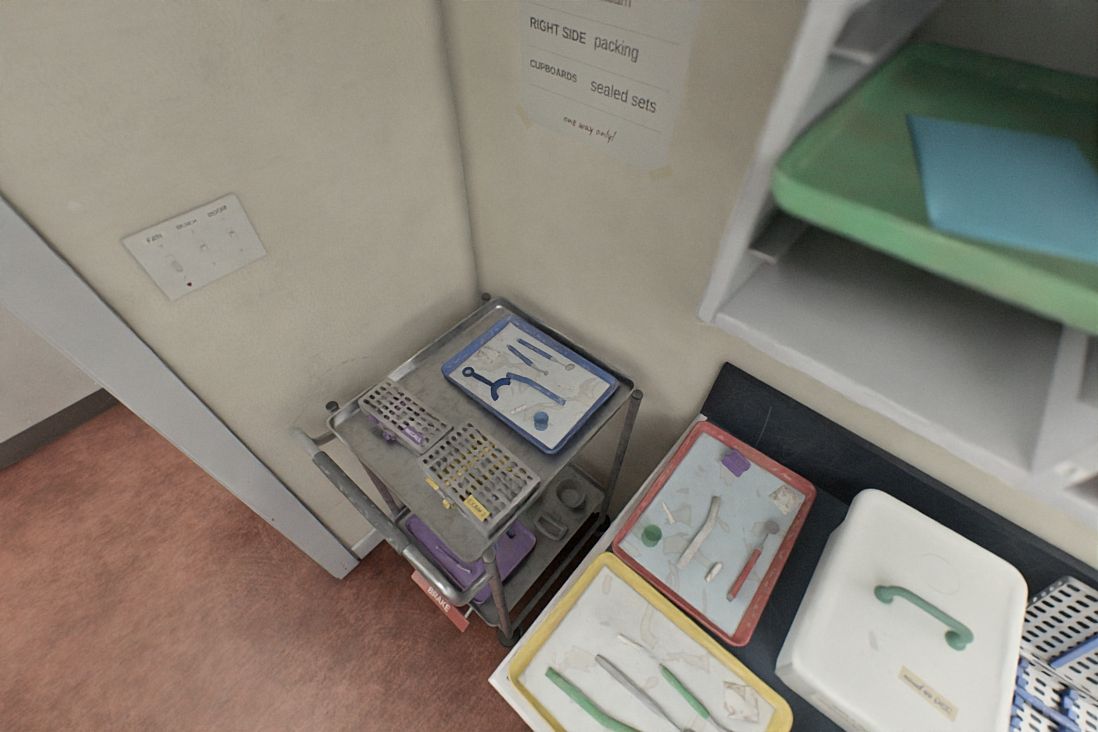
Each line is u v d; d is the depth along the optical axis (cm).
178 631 147.0
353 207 89.7
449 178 104.1
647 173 74.9
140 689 137.5
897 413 38.5
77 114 55.3
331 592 154.9
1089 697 66.9
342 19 71.4
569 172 85.5
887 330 43.4
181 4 57.2
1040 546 66.6
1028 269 22.9
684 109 65.0
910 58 44.6
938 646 60.7
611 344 107.8
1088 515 33.4
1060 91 40.3
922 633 61.7
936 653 60.2
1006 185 30.7
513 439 97.6
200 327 79.5
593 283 99.3
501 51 79.5
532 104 81.8
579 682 68.2
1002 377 40.2
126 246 65.3
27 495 173.7
